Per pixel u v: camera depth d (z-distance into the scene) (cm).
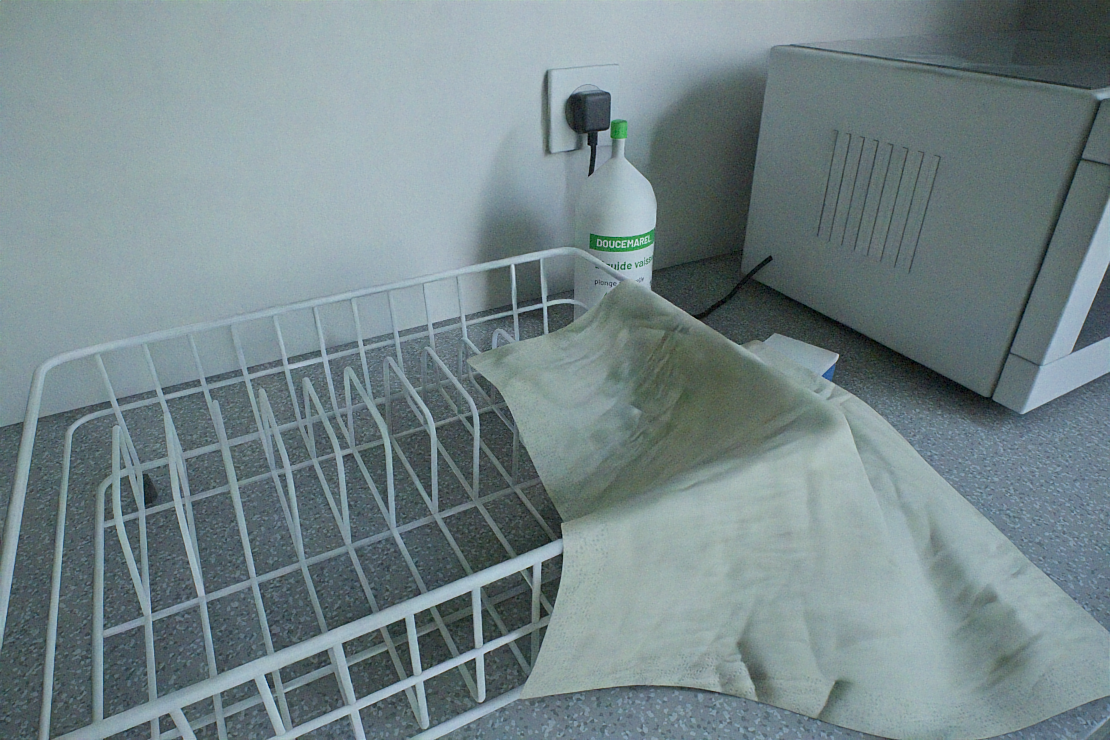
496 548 47.7
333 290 69.8
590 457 46.3
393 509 45.4
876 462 49.2
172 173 58.2
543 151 74.1
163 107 55.7
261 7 55.9
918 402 62.7
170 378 65.9
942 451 56.5
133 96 54.4
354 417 61.3
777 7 80.2
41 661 39.9
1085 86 49.0
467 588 29.1
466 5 63.5
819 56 67.0
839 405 55.5
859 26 87.5
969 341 60.8
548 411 47.0
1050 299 53.8
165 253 60.8
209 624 42.3
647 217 65.8
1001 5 98.7
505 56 67.5
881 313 68.2
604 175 65.1
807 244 74.4
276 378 67.0
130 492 52.8
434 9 62.4
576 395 48.3
